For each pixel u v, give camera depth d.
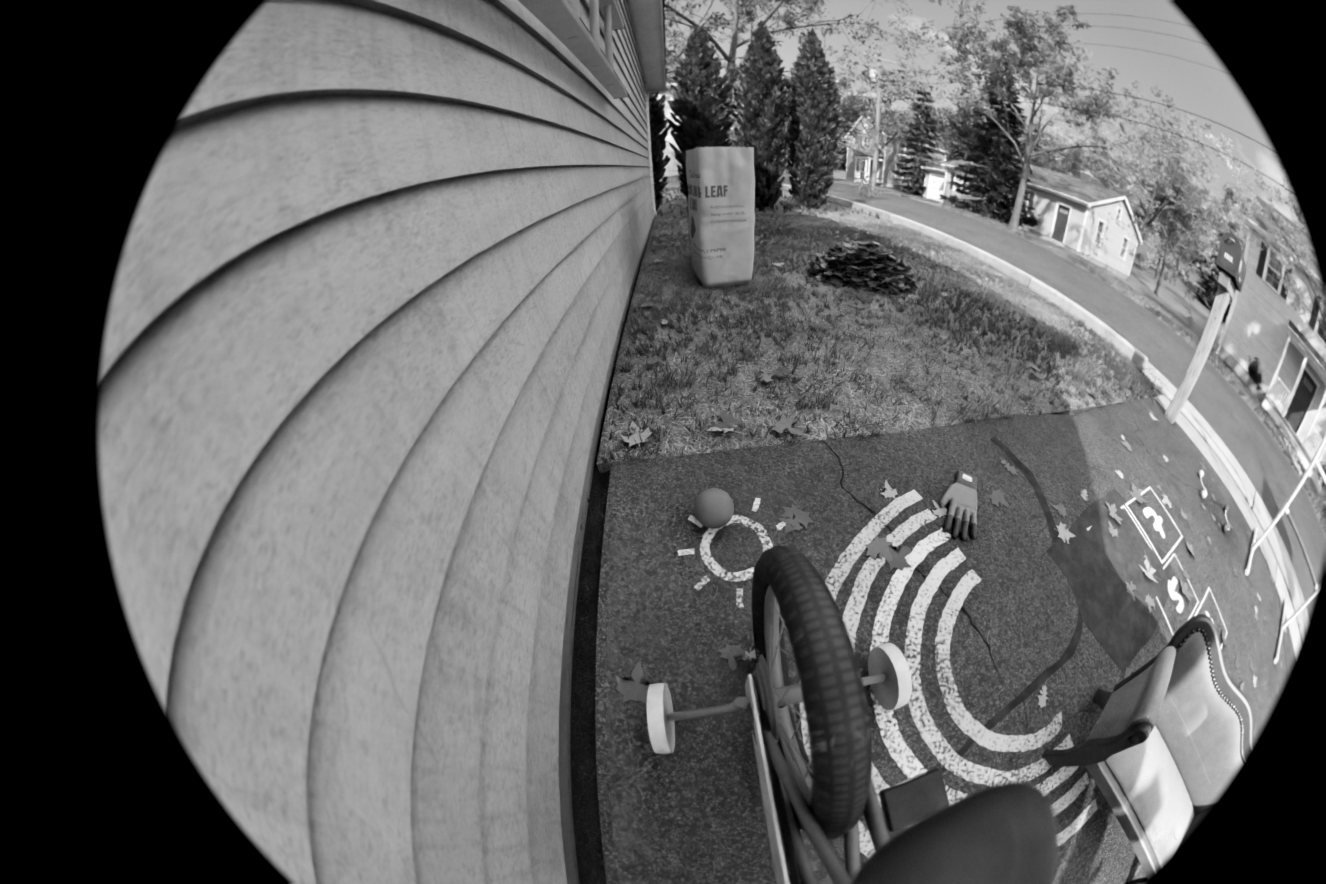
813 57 3.322
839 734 0.200
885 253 2.036
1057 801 0.196
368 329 0.202
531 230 0.578
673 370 1.317
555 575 0.588
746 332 1.505
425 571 0.256
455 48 0.198
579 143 0.833
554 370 0.705
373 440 0.214
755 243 2.890
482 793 0.198
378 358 0.226
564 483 0.721
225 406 0.065
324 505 0.150
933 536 0.744
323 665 0.106
